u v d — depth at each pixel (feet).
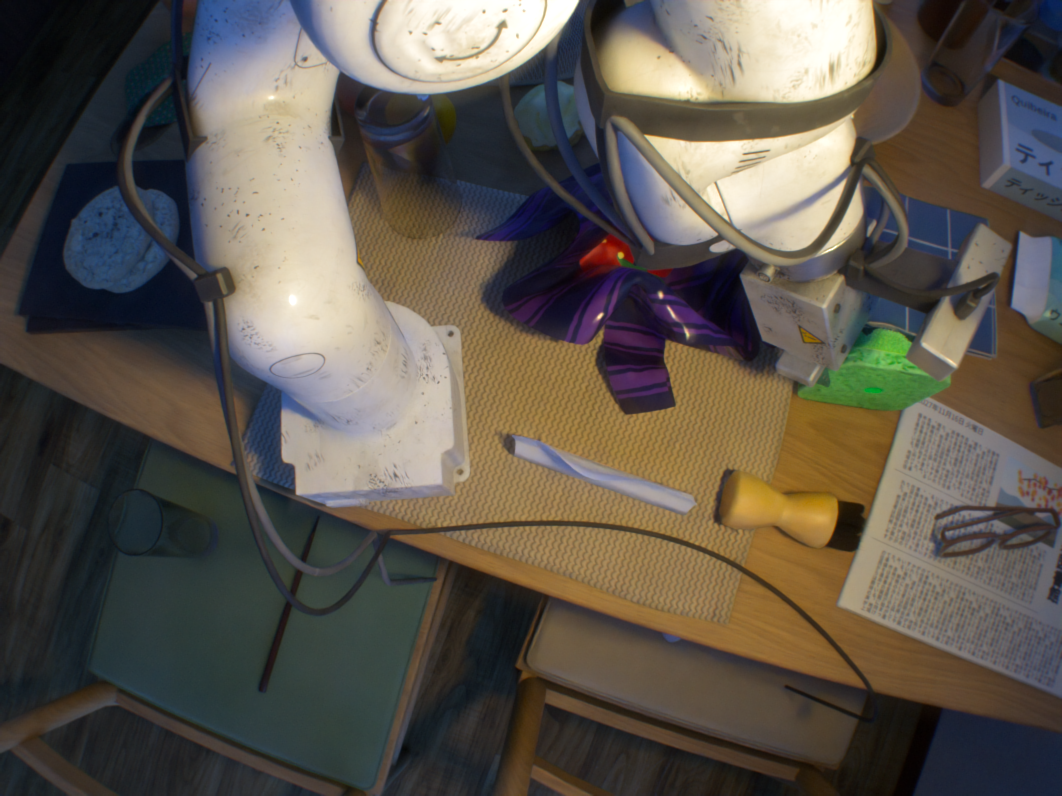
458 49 0.509
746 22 0.597
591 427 1.817
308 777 2.477
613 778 3.625
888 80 2.064
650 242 1.075
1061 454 1.760
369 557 2.579
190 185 1.027
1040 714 1.563
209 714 2.432
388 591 2.550
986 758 2.855
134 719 3.727
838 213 0.946
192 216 1.018
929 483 1.737
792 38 0.615
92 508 4.083
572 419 1.823
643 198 0.930
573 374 1.854
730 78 0.710
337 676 2.462
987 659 1.601
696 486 1.768
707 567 1.712
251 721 2.424
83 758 3.647
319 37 0.495
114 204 1.884
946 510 1.716
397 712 2.505
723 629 1.680
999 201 1.983
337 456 1.556
